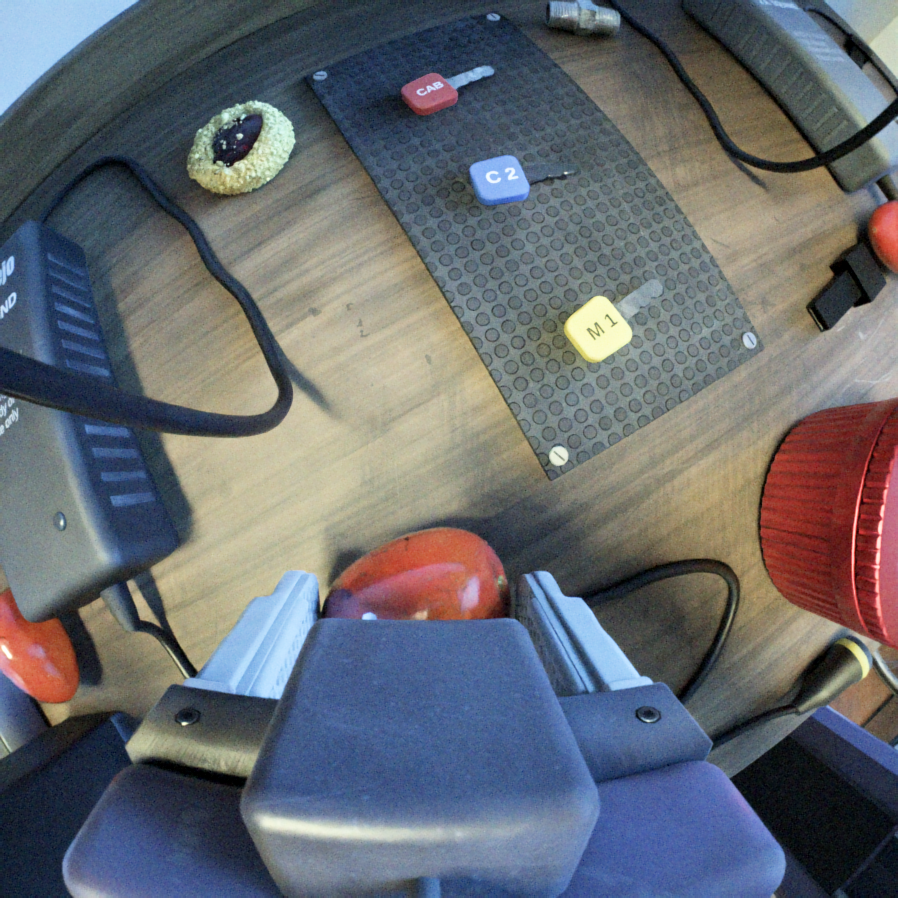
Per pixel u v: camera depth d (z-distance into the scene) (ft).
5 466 0.425
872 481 0.359
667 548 0.588
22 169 0.553
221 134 0.567
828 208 0.612
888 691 3.336
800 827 0.938
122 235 0.621
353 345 0.606
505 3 0.639
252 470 0.599
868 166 0.499
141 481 0.542
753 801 1.281
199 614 0.590
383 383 0.603
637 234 0.596
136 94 0.613
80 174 0.613
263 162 0.570
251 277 0.613
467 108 0.610
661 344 0.588
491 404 0.600
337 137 0.623
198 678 0.259
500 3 0.639
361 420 0.601
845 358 0.598
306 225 0.615
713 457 0.593
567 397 0.586
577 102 0.609
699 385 0.585
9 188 0.564
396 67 0.616
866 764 0.880
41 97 0.439
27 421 0.428
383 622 0.190
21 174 0.562
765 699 0.572
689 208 0.612
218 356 0.607
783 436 0.593
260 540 0.594
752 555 0.585
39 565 0.419
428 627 0.186
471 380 0.602
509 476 0.595
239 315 0.610
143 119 0.635
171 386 0.606
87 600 0.504
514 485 0.594
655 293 0.577
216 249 0.616
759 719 0.543
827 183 0.615
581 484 0.594
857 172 0.535
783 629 0.578
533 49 0.617
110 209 0.625
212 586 0.592
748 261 0.607
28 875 0.173
